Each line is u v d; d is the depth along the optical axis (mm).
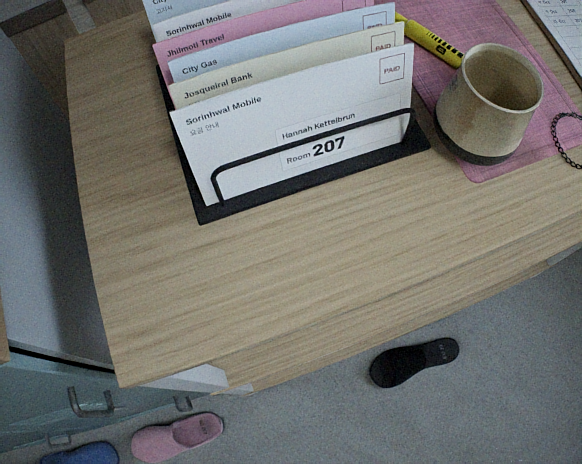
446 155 403
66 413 590
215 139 330
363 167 392
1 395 366
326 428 1120
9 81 405
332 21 336
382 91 348
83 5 437
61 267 426
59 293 400
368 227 378
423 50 446
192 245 373
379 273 363
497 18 469
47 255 400
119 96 431
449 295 740
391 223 379
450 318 1221
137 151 406
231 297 357
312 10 347
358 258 368
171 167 400
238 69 317
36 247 381
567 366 1159
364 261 367
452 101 349
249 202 380
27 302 330
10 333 287
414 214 382
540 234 778
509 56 341
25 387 367
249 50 333
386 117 343
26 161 409
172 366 337
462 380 1158
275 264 367
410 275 362
